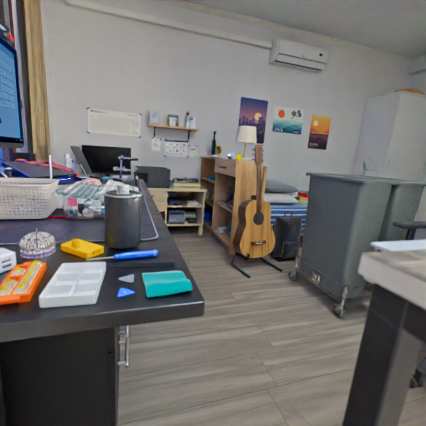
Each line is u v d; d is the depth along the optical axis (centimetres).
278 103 353.5
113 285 39.5
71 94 280.1
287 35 336.1
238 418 91.7
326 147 392.4
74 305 33.7
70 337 59.9
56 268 43.6
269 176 374.5
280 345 129.3
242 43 321.0
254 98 341.9
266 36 328.4
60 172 152.3
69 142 289.8
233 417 92.0
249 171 230.6
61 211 78.4
